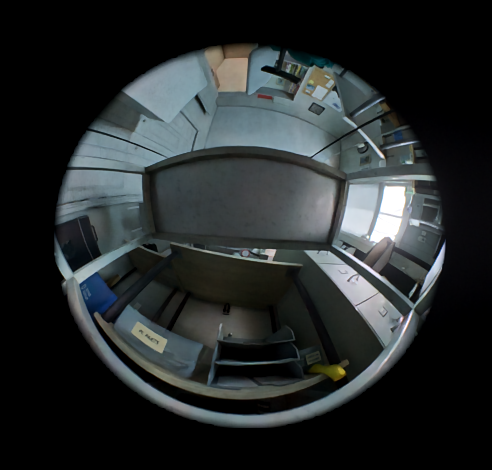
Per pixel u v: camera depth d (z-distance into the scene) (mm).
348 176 244
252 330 530
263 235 413
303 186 327
